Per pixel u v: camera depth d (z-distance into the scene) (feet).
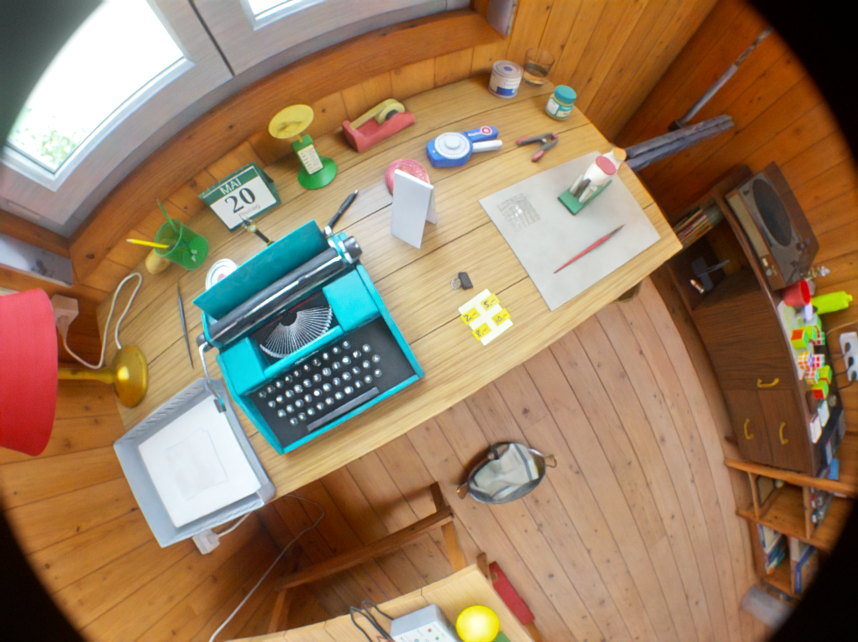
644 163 2.249
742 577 3.551
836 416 1.955
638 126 4.046
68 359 1.936
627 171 1.986
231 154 1.670
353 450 1.710
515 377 4.209
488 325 1.808
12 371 0.622
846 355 1.908
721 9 1.496
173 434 1.650
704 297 3.829
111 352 1.763
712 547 3.736
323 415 1.654
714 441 4.052
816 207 1.854
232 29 0.908
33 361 0.731
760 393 2.887
